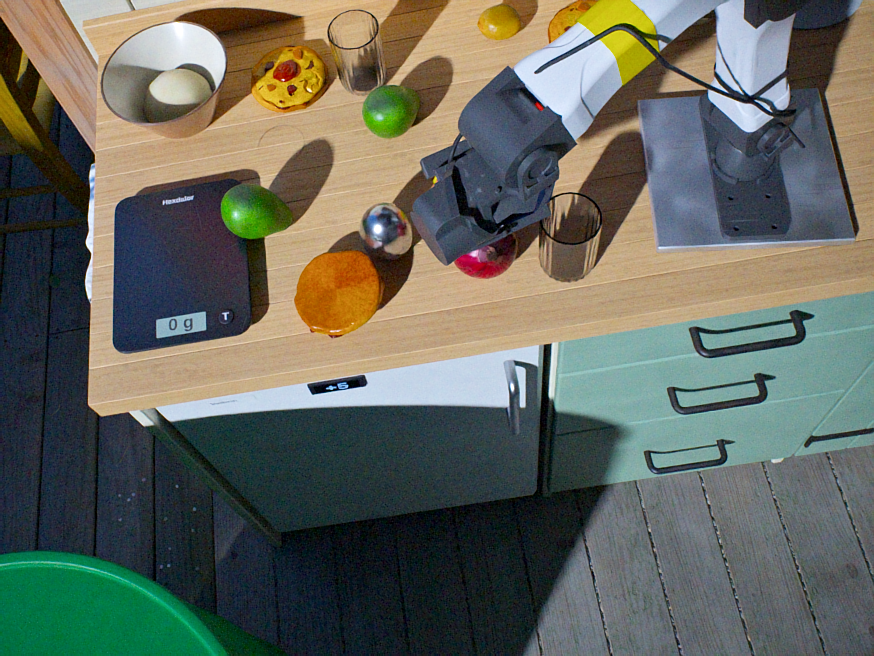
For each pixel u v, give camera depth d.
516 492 1.735
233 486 1.540
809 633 1.681
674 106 1.167
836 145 1.123
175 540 1.941
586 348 1.180
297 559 1.882
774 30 0.837
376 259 1.147
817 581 1.719
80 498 2.016
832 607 1.695
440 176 0.922
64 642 1.007
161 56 1.294
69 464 2.057
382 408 1.286
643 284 1.077
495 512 1.866
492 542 1.840
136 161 1.276
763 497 1.801
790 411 1.492
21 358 2.202
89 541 1.969
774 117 0.968
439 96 1.248
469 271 1.074
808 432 1.603
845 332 1.227
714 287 1.062
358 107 1.260
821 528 1.760
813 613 1.698
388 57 1.293
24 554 1.050
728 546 1.770
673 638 1.711
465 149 0.942
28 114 1.820
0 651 1.013
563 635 1.742
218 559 1.907
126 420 2.085
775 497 1.800
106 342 1.151
